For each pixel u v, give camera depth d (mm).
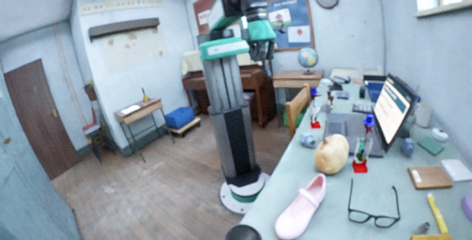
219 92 1109
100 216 1263
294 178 474
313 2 1723
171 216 1254
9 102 712
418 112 468
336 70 1826
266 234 332
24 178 583
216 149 2108
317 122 725
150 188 1615
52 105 1947
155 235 1082
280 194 433
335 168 411
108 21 1861
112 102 2109
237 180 1332
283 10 1985
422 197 232
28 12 1063
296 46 2117
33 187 644
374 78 1078
